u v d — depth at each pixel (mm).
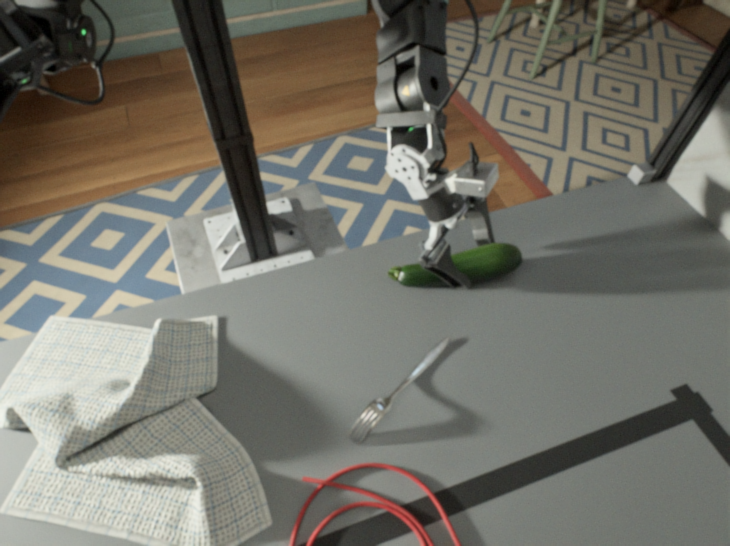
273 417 590
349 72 2359
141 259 1629
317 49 2485
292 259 1020
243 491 536
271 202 1122
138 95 2215
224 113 730
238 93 714
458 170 599
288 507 529
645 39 2589
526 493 542
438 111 565
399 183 1876
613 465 561
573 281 722
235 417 589
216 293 699
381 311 685
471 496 539
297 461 559
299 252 1032
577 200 827
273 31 2592
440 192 613
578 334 667
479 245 731
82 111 2135
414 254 749
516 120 2133
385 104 608
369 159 1960
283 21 2571
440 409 599
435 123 568
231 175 822
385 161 1954
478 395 611
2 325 1467
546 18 2374
